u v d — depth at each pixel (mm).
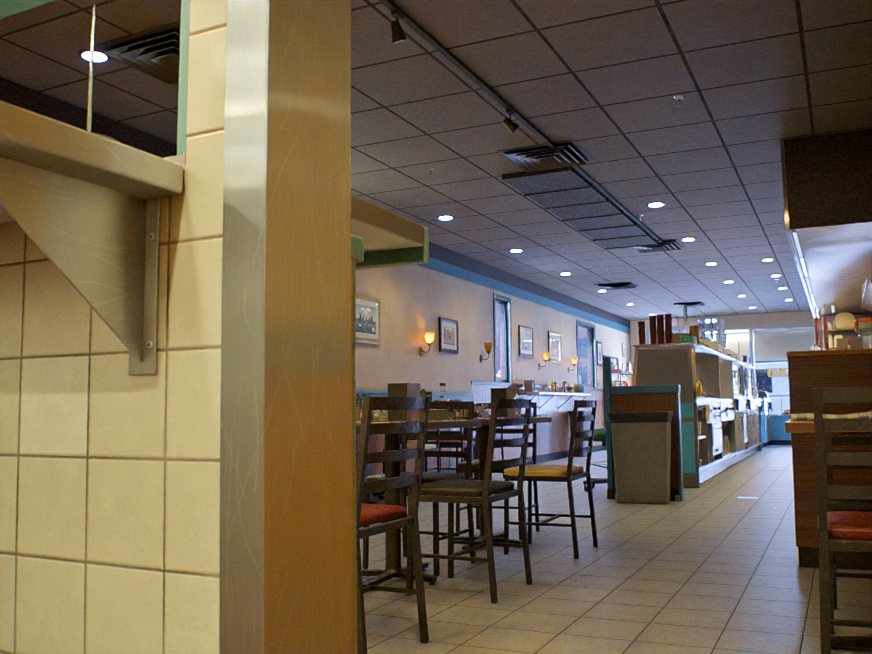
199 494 809
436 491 3659
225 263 816
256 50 822
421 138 5956
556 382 13387
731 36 4336
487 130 5801
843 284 8747
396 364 8818
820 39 4367
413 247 1209
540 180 6926
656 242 9651
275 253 810
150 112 5342
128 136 5581
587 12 4066
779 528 5455
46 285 926
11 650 905
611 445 7464
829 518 2419
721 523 5753
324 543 858
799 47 4468
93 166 747
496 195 7578
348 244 933
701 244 9967
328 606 858
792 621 3092
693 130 5834
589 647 2821
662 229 9103
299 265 846
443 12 4054
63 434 895
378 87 4998
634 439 7075
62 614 876
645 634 2969
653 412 7001
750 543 4888
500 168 6726
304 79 871
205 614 794
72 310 905
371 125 5668
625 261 11080
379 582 3839
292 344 828
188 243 841
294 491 817
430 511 6726
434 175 6906
